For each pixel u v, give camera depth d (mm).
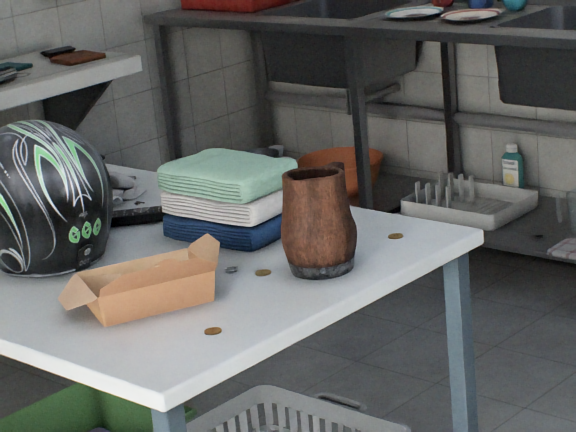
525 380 3708
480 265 4623
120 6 4992
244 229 2368
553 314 4141
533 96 4057
